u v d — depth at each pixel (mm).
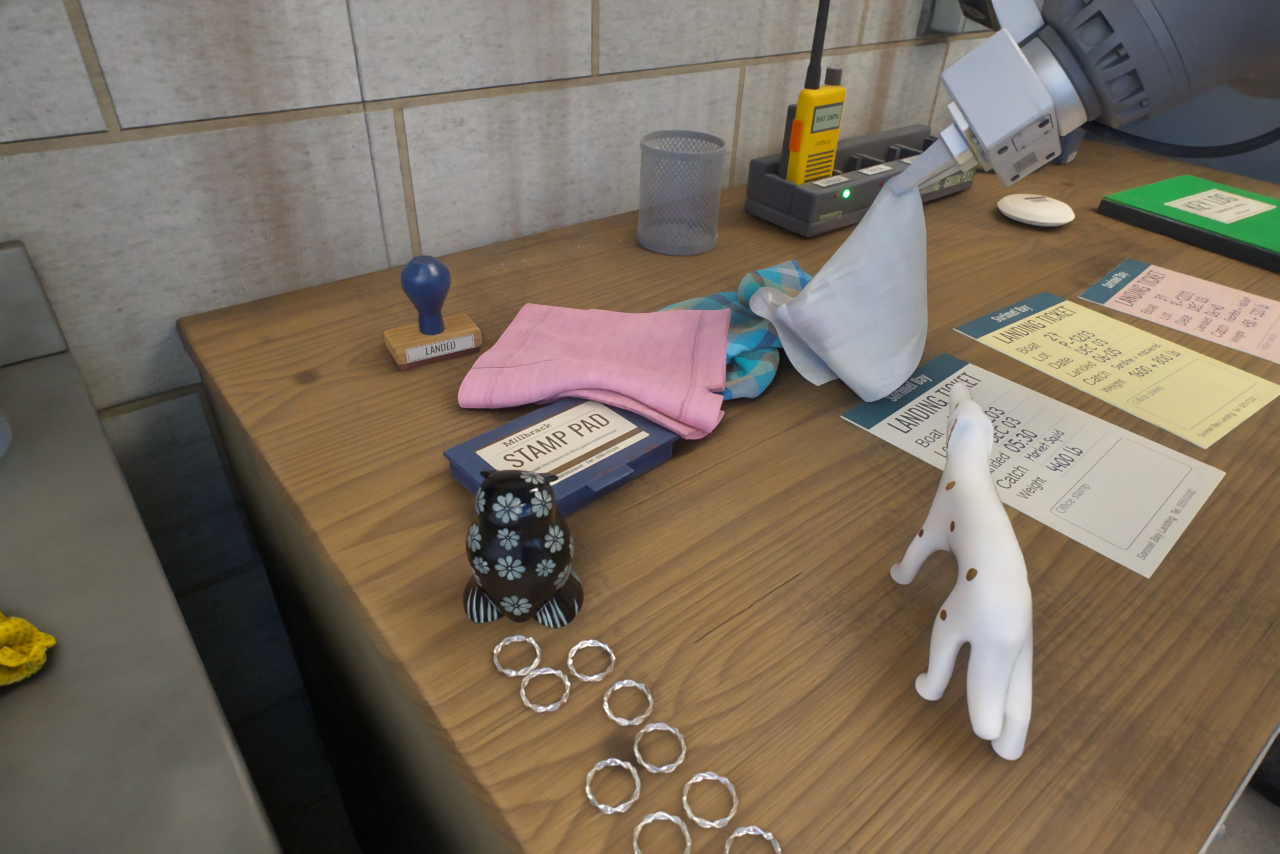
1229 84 478
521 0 669
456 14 639
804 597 394
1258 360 625
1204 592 409
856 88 1003
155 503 671
